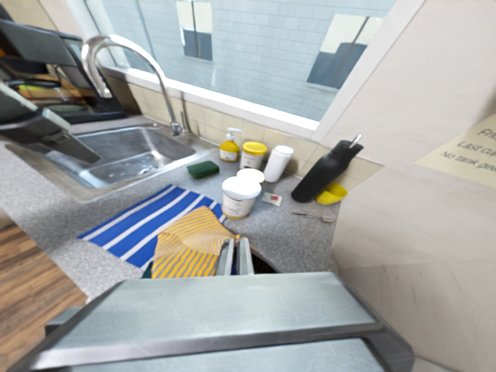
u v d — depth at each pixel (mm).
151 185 406
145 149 754
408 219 476
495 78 228
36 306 706
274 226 368
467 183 336
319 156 462
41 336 643
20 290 738
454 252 481
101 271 240
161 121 754
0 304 692
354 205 543
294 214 409
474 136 280
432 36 228
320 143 437
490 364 329
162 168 469
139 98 704
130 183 395
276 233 353
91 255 255
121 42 354
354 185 475
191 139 664
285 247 328
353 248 746
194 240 256
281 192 478
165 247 263
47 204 314
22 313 682
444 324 427
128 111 806
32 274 792
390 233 555
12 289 736
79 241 269
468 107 260
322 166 319
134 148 709
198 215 337
